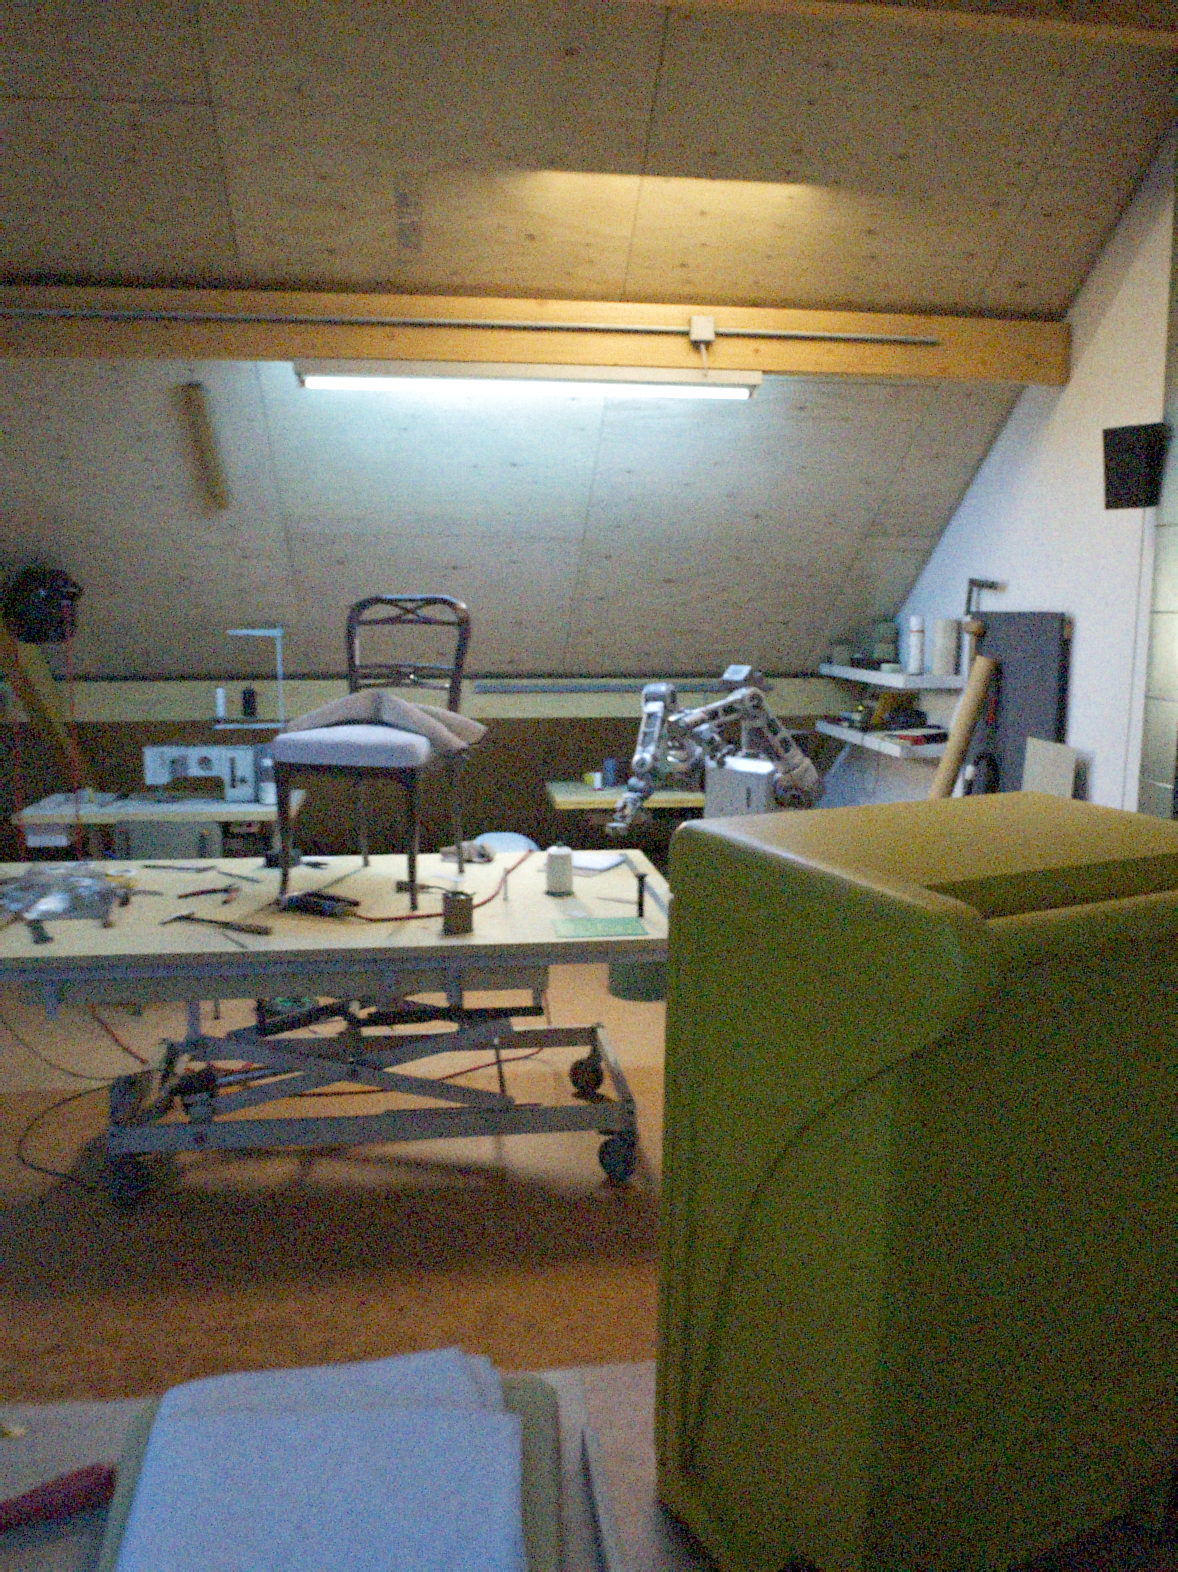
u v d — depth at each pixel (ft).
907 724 17.192
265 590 16.613
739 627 18.279
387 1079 10.703
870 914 5.003
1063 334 13.086
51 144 10.571
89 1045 14.538
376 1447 3.079
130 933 10.020
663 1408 6.991
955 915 4.696
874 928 4.984
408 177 11.161
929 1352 5.552
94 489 14.570
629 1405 8.008
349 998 12.595
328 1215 10.524
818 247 12.193
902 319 12.836
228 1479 2.944
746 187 11.513
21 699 17.138
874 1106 5.221
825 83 10.610
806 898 5.411
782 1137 5.785
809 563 16.966
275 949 9.589
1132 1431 6.268
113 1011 15.770
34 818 15.833
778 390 13.947
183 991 9.723
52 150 10.623
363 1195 10.893
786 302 12.800
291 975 9.818
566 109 10.670
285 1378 3.489
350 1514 2.836
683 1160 6.597
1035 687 13.755
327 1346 8.634
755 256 12.242
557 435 14.354
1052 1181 5.752
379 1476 2.973
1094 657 12.783
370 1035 12.780
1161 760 11.125
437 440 14.280
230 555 15.885
